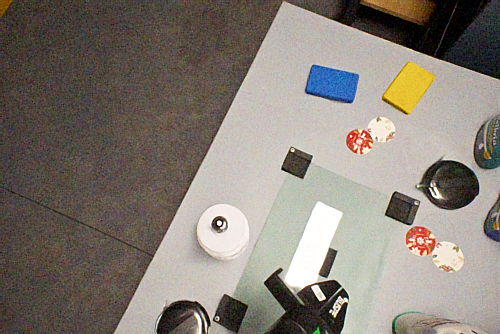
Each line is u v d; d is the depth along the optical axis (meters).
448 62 1.135
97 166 1.908
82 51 2.062
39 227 1.836
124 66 2.042
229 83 2.017
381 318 0.882
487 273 0.906
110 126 1.959
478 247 0.920
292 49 1.051
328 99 1.014
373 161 0.972
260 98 1.016
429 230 0.928
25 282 1.777
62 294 1.762
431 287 0.898
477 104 1.008
